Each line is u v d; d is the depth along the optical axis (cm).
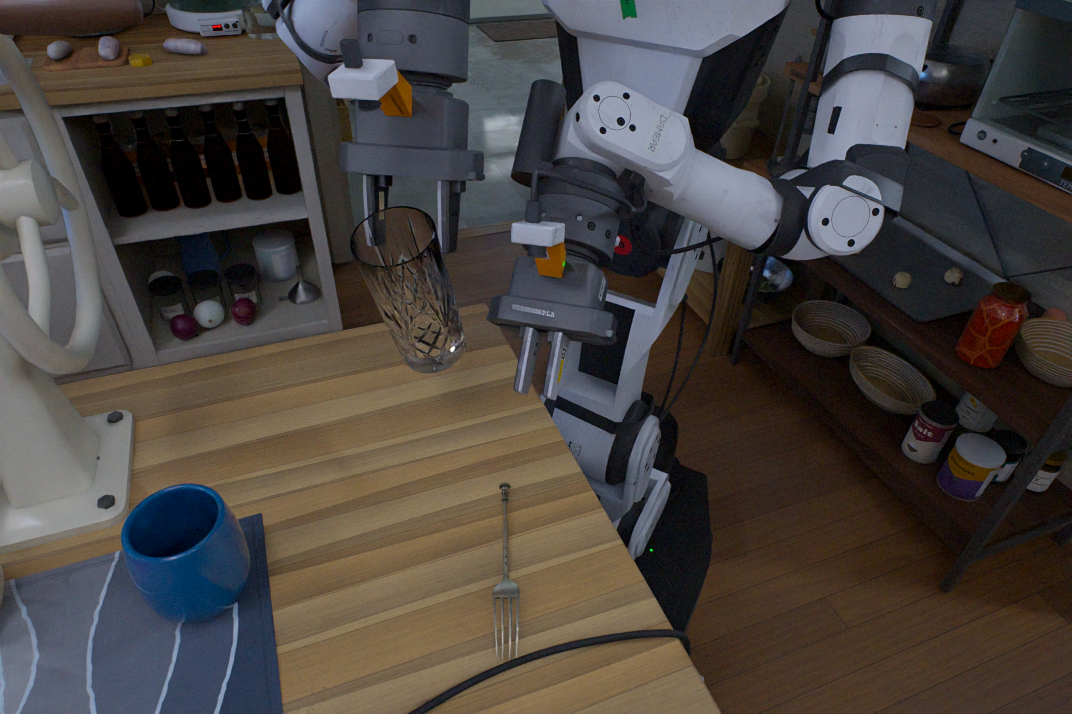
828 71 70.6
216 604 53.3
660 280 264.2
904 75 65.9
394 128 55.6
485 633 55.8
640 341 96.5
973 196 180.2
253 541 61.8
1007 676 147.6
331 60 70.2
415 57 52.3
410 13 51.4
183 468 68.2
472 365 81.8
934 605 160.2
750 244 72.3
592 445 106.3
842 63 67.8
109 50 160.3
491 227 291.3
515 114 395.1
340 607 57.2
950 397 195.7
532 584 59.4
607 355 105.5
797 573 165.7
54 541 61.2
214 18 180.3
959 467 162.9
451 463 69.8
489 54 483.3
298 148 179.7
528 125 65.4
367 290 252.8
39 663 52.7
